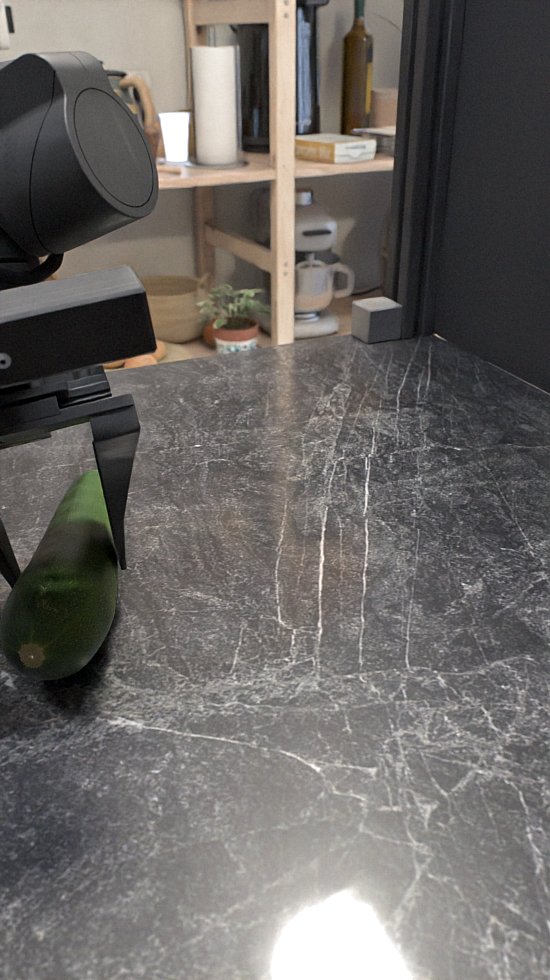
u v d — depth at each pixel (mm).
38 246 344
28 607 359
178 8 1965
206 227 2178
